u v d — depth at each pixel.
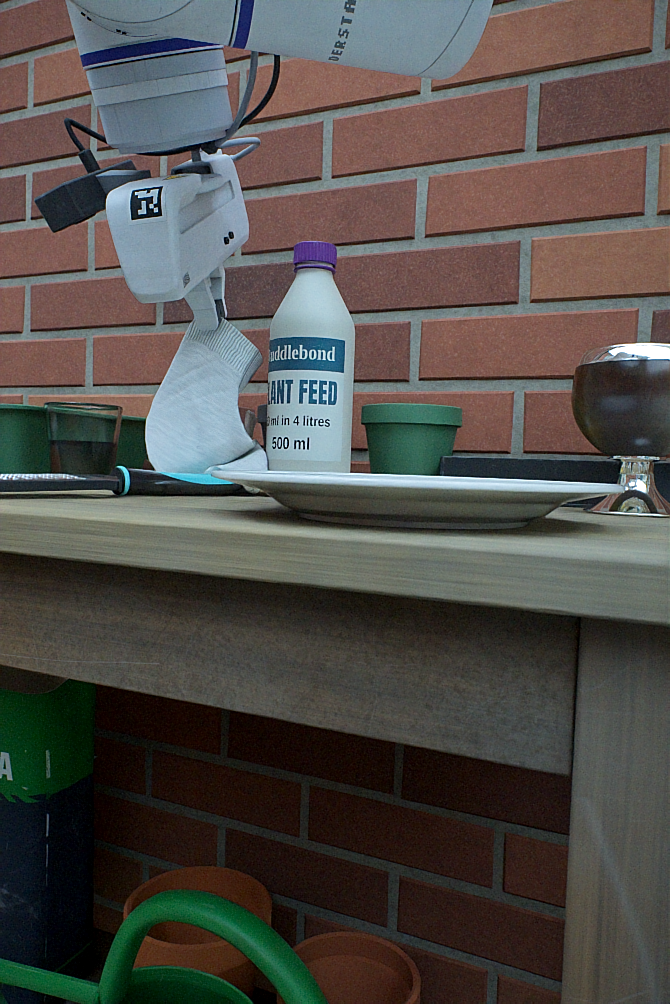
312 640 0.347
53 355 1.038
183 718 0.962
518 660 0.308
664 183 0.712
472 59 0.786
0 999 0.647
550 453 0.766
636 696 0.282
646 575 0.261
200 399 0.639
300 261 0.641
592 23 0.736
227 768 0.938
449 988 0.824
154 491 0.584
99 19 0.410
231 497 0.613
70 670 0.409
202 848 0.956
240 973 0.755
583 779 0.290
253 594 0.359
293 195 0.877
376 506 0.354
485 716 0.314
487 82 0.783
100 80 0.525
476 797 0.804
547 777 0.773
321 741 0.880
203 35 0.436
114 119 0.537
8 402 1.075
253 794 0.922
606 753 0.287
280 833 0.911
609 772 0.286
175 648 0.379
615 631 0.284
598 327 0.741
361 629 0.336
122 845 1.011
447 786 0.818
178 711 0.965
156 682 0.385
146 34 0.474
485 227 0.785
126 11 0.372
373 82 0.832
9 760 0.789
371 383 0.846
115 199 0.520
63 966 0.830
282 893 0.909
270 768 0.914
